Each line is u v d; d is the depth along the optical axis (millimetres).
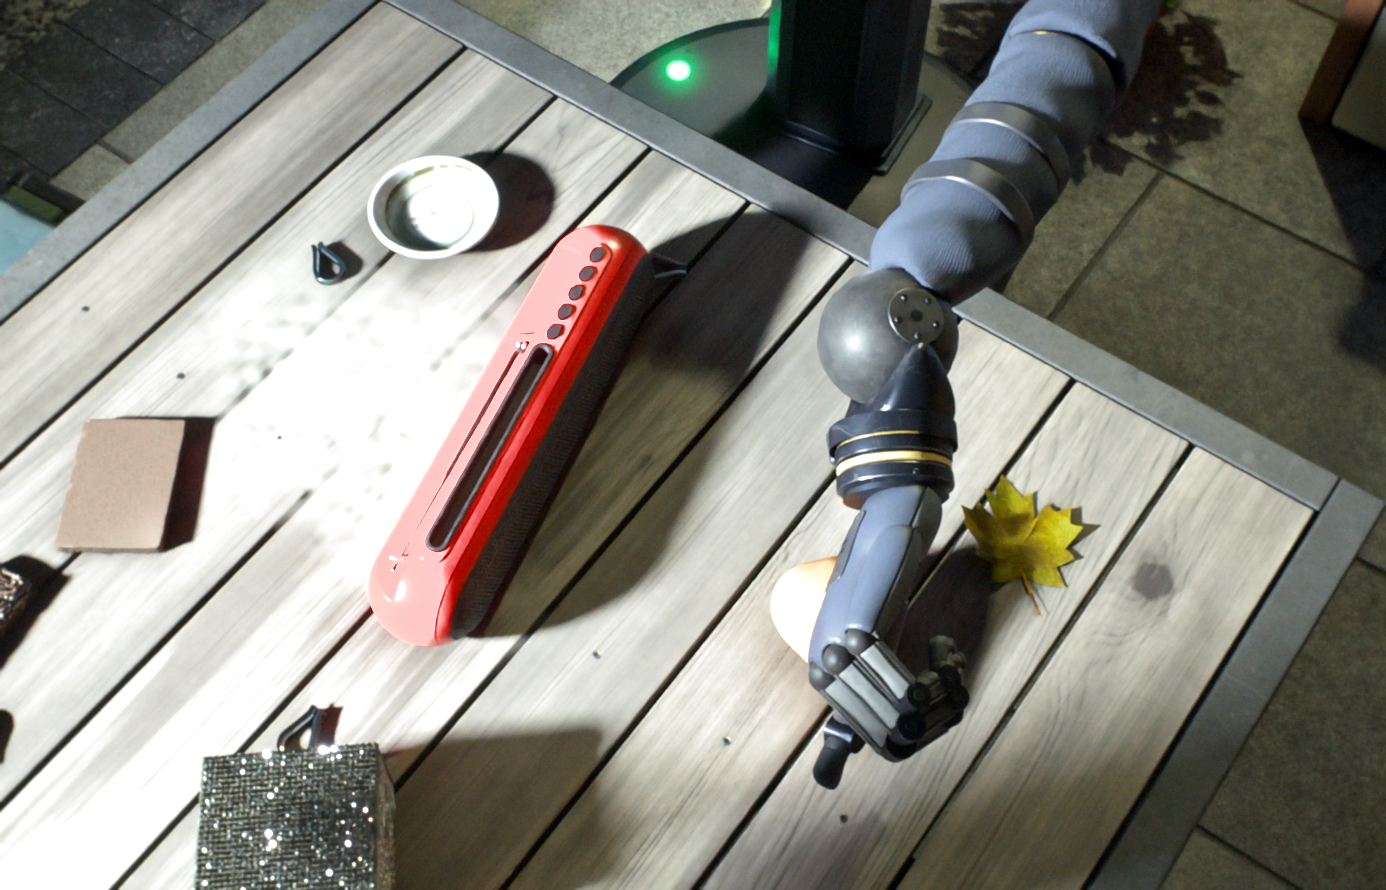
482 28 1344
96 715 1044
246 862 910
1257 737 1811
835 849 989
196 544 1097
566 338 1089
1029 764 1016
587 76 1316
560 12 2392
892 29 1732
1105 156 2246
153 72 2332
